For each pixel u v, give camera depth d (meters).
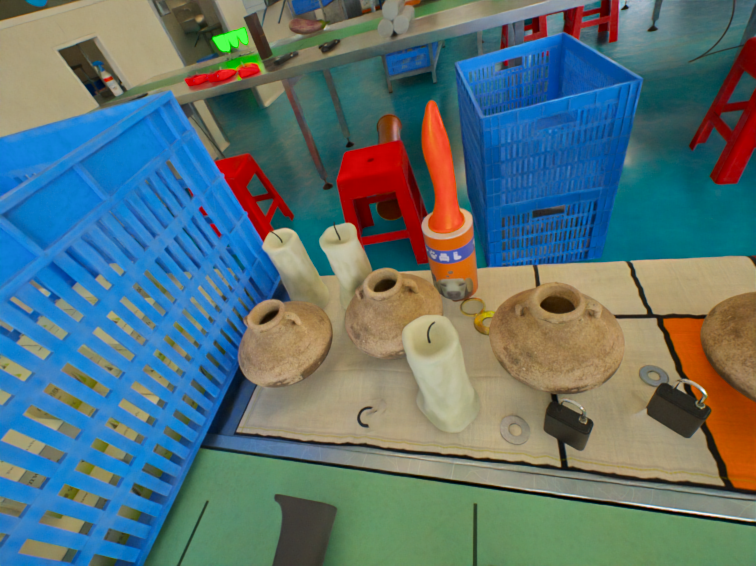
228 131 3.979
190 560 0.313
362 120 3.154
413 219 1.509
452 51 3.952
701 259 0.393
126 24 2.681
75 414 0.270
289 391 0.410
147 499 0.345
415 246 1.593
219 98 5.328
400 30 1.603
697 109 1.960
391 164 1.423
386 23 1.594
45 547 0.285
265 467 0.355
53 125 0.416
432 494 0.301
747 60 1.395
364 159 1.518
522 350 0.301
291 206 2.365
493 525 0.276
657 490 0.265
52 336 0.259
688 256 1.312
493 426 0.326
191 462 0.365
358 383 0.389
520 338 0.304
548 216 1.275
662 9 3.199
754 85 1.983
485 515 0.282
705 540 0.241
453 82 3.246
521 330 0.306
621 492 0.270
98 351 0.289
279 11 4.680
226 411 0.414
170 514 0.346
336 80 4.342
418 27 1.619
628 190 1.643
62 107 2.259
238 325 0.452
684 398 0.271
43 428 0.251
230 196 0.451
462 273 0.407
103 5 2.525
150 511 0.323
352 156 1.570
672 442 0.283
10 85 2.017
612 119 1.038
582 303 0.282
